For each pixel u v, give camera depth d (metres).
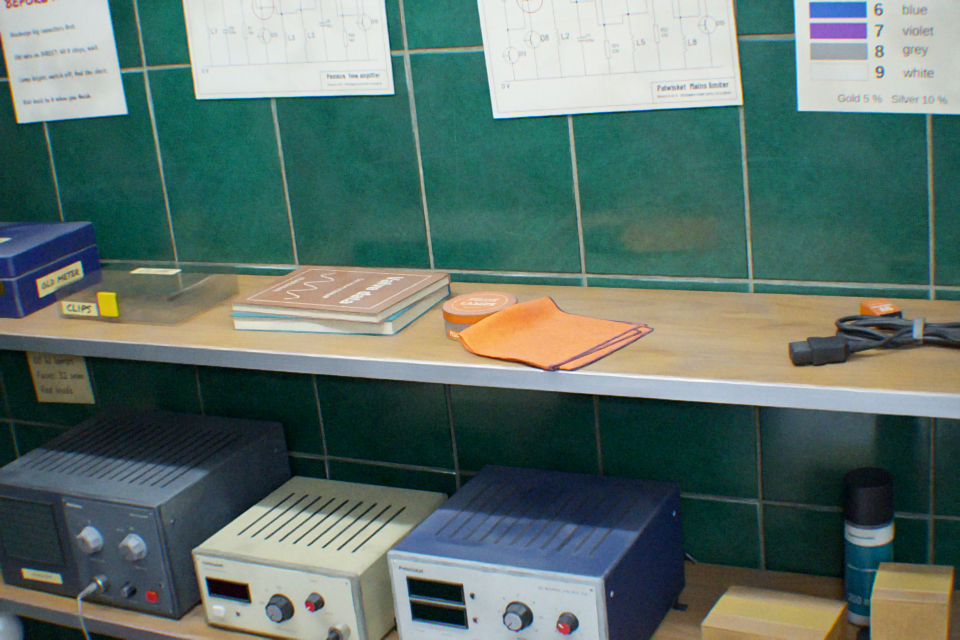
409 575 1.466
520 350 1.412
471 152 1.637
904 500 1.528
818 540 1.592
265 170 1.778
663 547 1.525
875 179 1.431
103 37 1.826
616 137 1.548
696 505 1.650
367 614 1.531
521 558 1.429
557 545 1.448
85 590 1.667
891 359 1.284
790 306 1.468
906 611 1.297
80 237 1.849
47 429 2.122
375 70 1.655
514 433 1.734
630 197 1.564
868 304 1.391
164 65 1.801
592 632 1.384
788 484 1.587
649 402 1.635
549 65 1.553
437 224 1.688
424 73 1.631
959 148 1.381
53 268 1.802
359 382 1.817
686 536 1.670
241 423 1.849
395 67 1.646
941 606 1.282
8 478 1.742
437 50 1.616
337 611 1.530
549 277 1.643
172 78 1.800
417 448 1.809
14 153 1.972
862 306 1.397
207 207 1.840
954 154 1.385
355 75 1.670
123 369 2.005
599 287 1.610
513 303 1.479
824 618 1.393
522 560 1.424
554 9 1.529
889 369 1.260
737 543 1.641
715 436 1.610
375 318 1.508
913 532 1.535
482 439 1.758
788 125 1.455
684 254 1.556
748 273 1.531
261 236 1.814
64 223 1.880
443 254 1.698
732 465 1.612
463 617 1.451
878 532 1.438
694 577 1.632
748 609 1.430
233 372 1.910
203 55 1.761
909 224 1.430
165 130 1.832
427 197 1.683
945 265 1.425
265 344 1.538
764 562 1.634
